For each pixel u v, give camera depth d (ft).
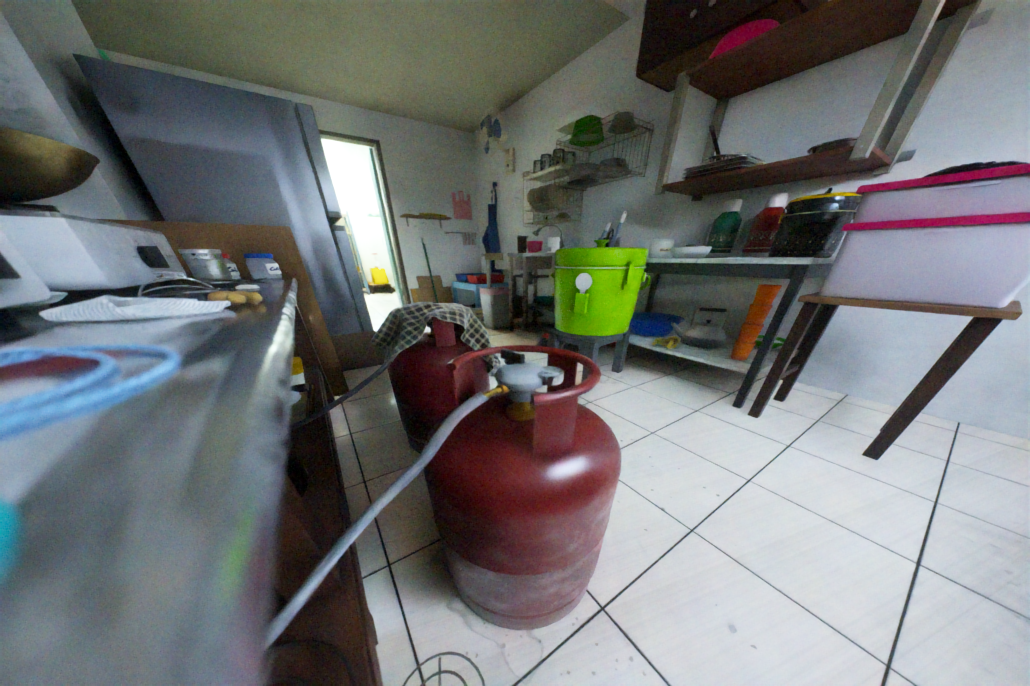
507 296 8.121
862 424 3.641
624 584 1.876
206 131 3.501
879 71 3.400
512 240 10.043
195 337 0.824
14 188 1.583
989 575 1.918
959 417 3.665
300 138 3.937
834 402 4.193
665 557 2.043
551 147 7.534
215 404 0.444
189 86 3.306
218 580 0.211
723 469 2.884
